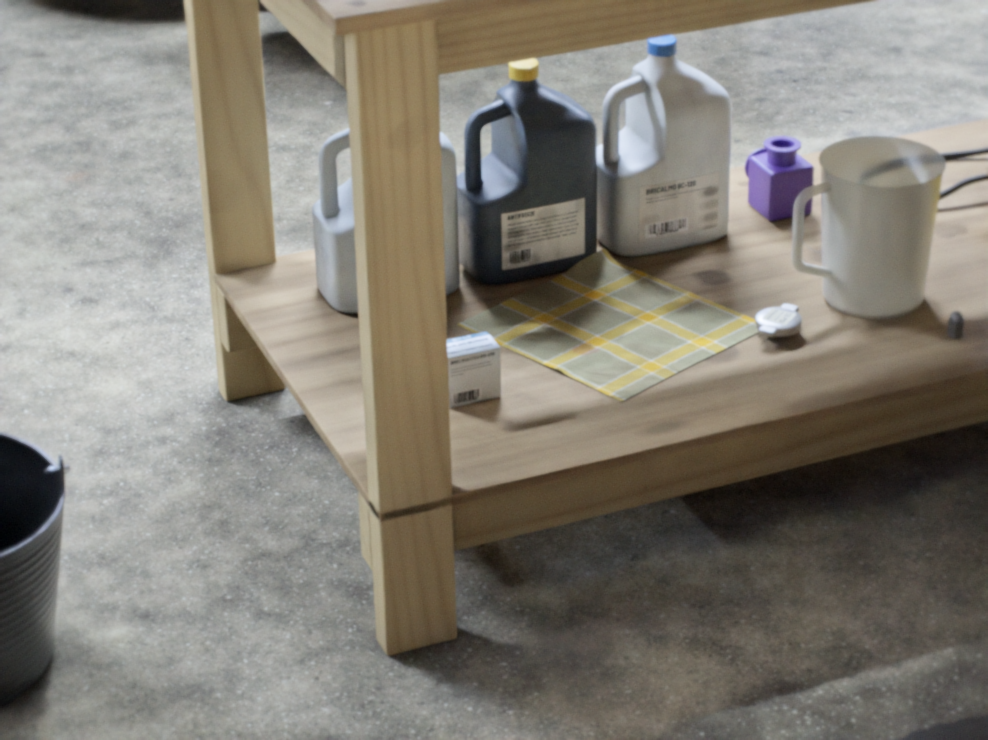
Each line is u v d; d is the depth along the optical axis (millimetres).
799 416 2747
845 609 2734
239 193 3059
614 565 2826
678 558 2836
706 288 3034
